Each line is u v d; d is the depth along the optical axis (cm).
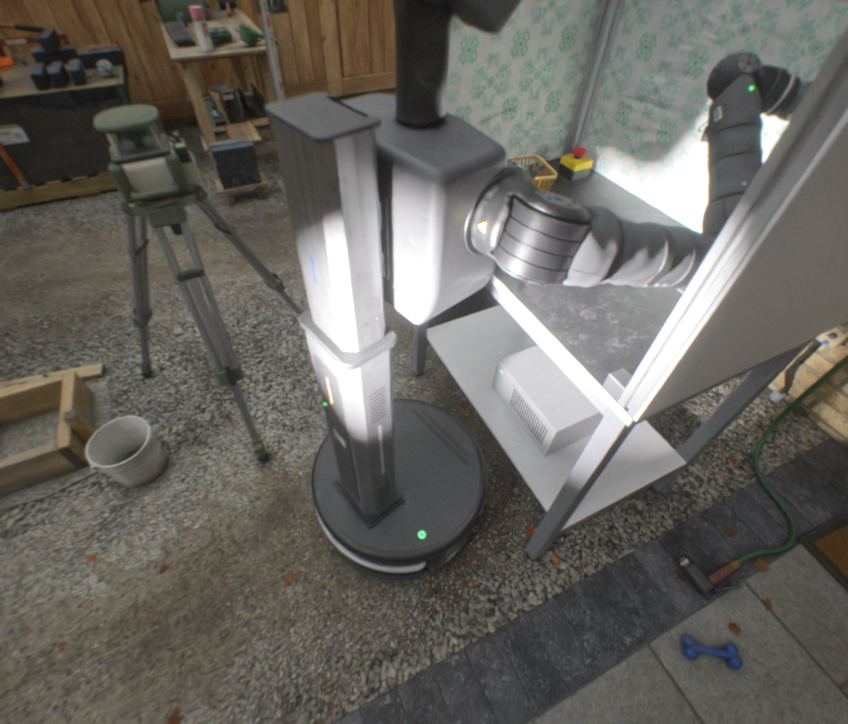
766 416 177.3
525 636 124.9
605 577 135.6
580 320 92.5
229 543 141.2
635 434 143.4
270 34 239.9
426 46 53.8
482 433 170.1
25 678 117.1
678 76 108.1
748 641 124.6
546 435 132.2
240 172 273.7
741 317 62.6
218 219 137.3
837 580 135.3
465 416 175.4
